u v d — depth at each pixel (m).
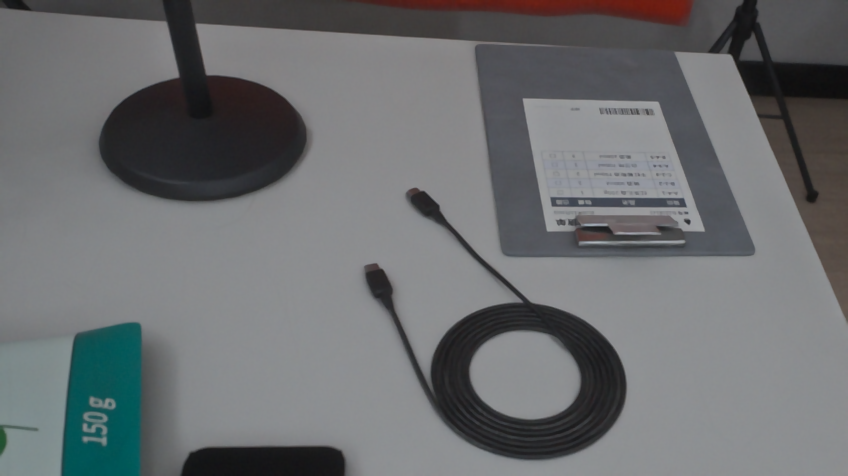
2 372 0.396
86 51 0.627
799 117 2.058
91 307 0.468
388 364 0.462
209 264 0.498
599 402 0.456
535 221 0.550
